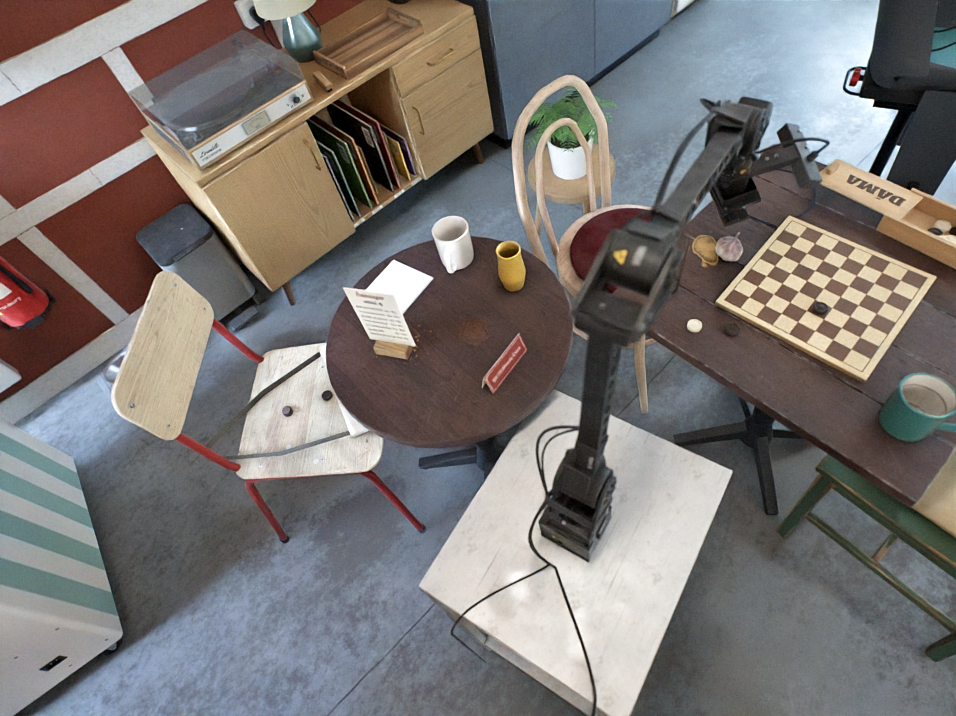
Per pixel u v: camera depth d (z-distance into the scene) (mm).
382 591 1710
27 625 1411
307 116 1926
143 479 2036
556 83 1469
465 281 1349
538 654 957
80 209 2015
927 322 1125
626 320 668
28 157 1837
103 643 1631
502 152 2747
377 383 1227
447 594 1029
